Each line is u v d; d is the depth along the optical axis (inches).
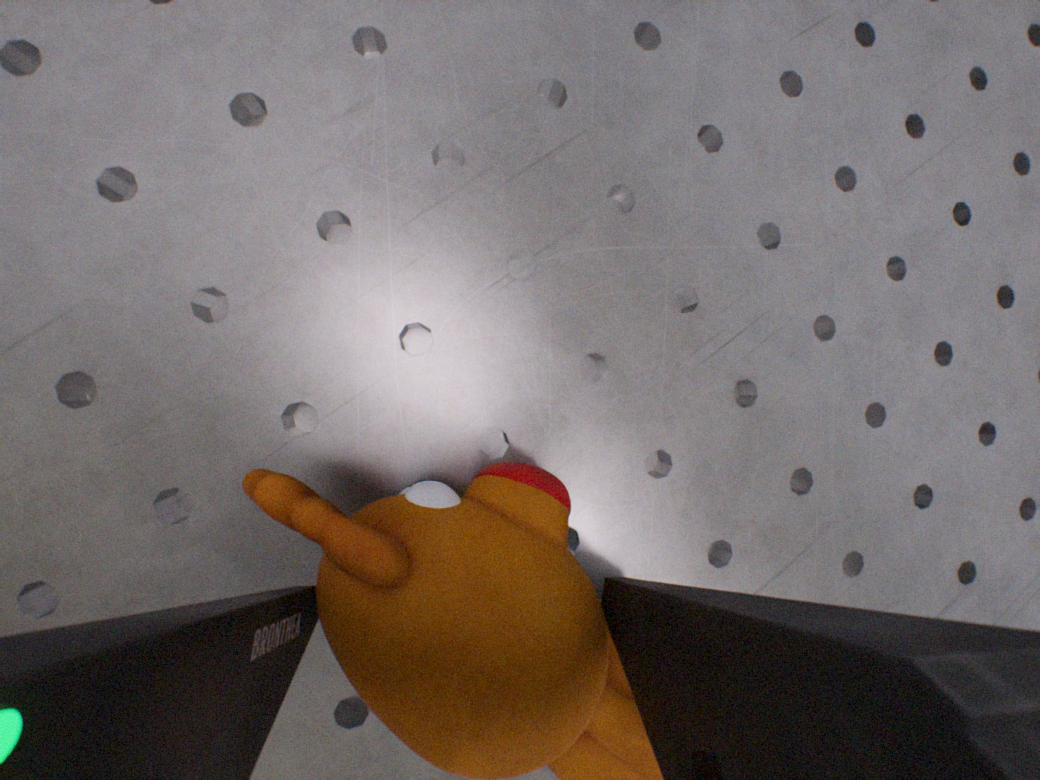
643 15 6.72
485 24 6.26
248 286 5.71
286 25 5.76
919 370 7.76
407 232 6.08
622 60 6.66
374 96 5.98
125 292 5.44
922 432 7.78
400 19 6.04
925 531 7.81
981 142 8.01
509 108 6.34
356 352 5.96
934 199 7.80
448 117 6.17
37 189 5.25
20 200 5.21
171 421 5.55
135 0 5.43
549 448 6.48
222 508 5.66
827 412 7.39
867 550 7.57
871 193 7.54
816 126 7.32
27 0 5.20
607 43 6.61
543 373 6.46
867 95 7.51
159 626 2.23
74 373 5.40
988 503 8.09
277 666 3.44
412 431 6.11
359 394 5.98
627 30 6.67
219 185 5.63
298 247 5.82
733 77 7.02
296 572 5.84
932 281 7.80
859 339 7.51
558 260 6.49
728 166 7.01
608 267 6.64
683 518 6.90
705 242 6.94
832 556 7.44
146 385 5.49
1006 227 8.13
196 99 5.57
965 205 7.98
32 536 5.26
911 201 7.70
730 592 3.23
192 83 5.56
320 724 5.91
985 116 8.03
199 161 5.58
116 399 5.43
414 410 6.11
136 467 5.47
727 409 7.03
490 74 6.28
